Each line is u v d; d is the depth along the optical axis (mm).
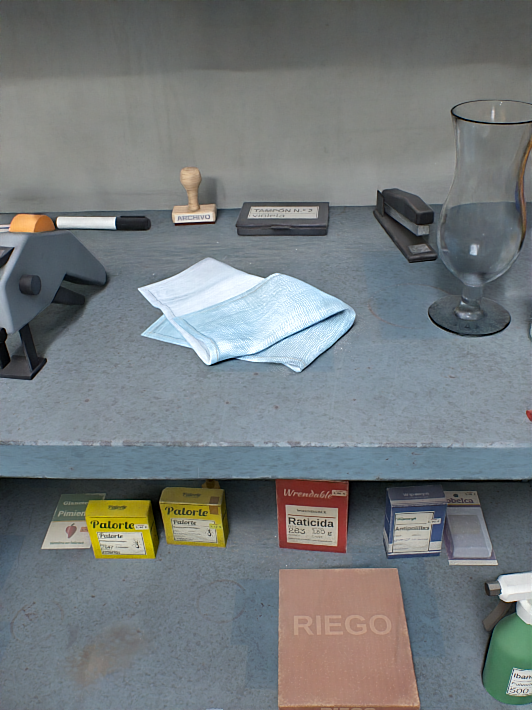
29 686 930
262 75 870
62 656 965
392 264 783
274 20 834
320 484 1014
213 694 909
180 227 901
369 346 643
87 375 625
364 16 825
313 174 939
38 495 1233
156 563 1094
